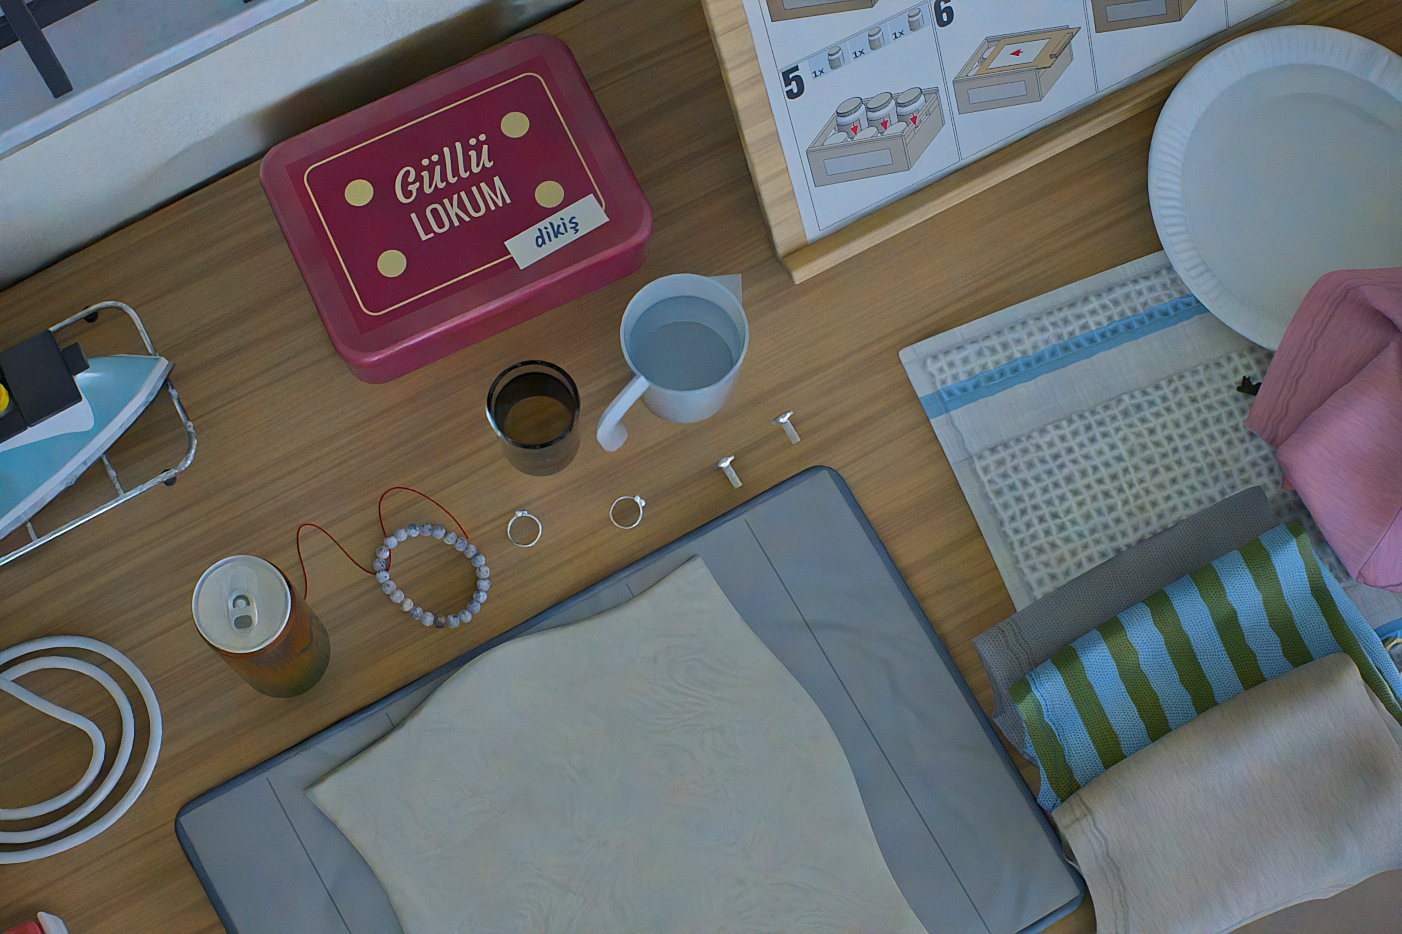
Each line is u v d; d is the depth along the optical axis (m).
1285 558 1.371
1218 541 1.402
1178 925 1.347
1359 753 1.352
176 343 1.442
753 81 1.347
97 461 1.408
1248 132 1.479
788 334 1.448
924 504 1.420
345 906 1.344
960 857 1.357
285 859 1.351
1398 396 1.421
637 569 1.400
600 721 1.375
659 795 1.364
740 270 1.458
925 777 1.369
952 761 1.372
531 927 1.342
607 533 1.413
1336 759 1.354
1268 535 1.379
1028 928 1.346
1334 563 1.411
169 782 1.370
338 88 1.456
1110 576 1.393
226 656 1.254
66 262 1.455
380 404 1.433
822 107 1.382
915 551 1.413
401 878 1.348
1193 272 1.445
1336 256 1.464
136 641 1.392
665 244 1.462
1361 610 1.403
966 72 1.414
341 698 1.385
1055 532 1.414
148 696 1.376
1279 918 2.145
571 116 1.418
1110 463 1.426
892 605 1.396
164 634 1.393
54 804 1.358
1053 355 1.444
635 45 1.498
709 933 1.343
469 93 1.421
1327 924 2.143
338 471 1.421
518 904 1.346
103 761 1.372
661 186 1.472
